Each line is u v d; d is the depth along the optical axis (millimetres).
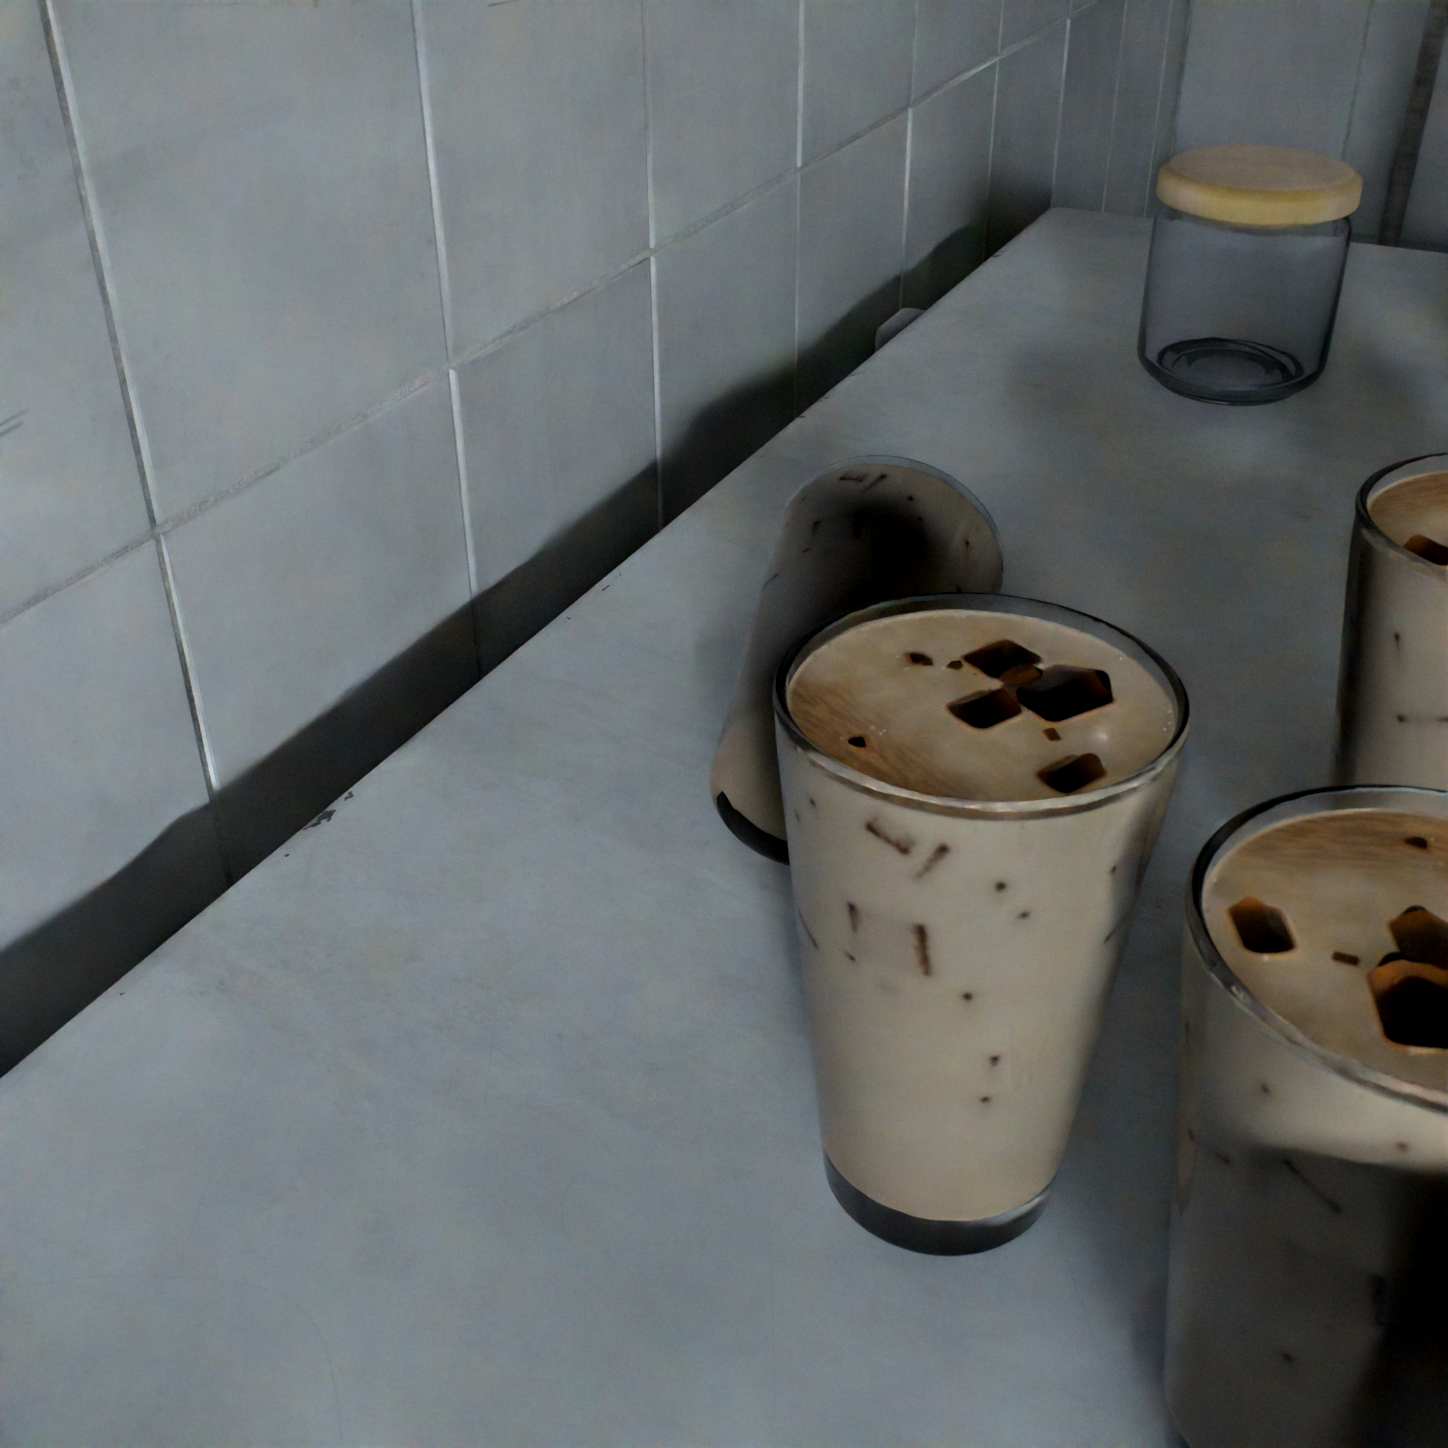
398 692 832
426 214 759
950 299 1035
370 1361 395
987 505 786
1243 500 787
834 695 367
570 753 612
